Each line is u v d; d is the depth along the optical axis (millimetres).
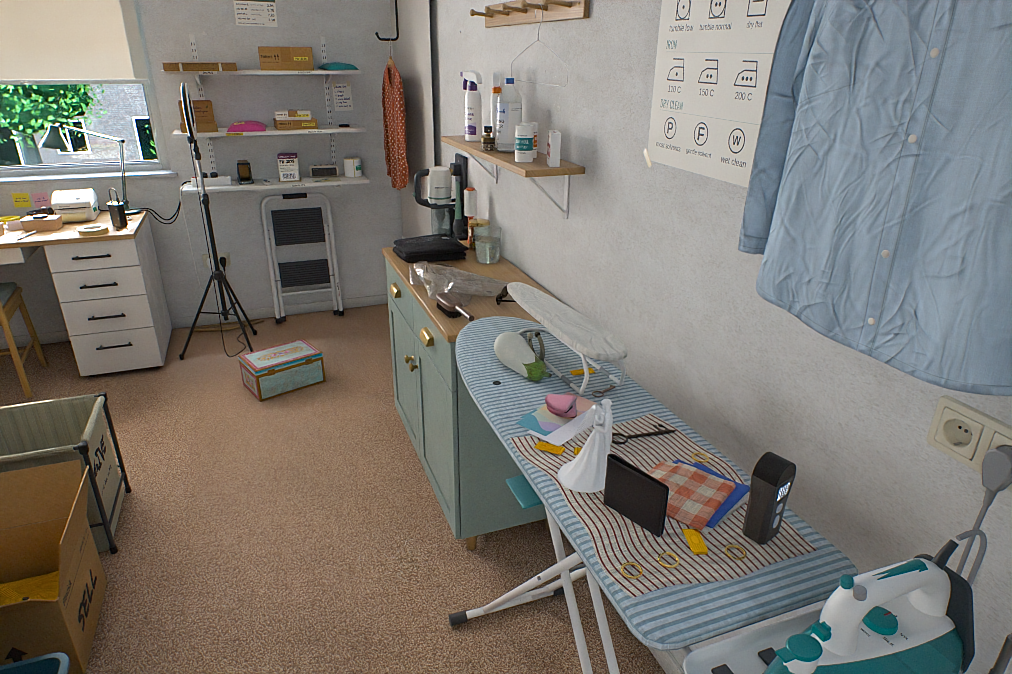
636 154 1579
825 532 1172
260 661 1795
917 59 790
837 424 1113
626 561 924
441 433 2129
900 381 989
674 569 910
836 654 717
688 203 1415
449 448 2020
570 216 1958
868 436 1057
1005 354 749
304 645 1844
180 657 1805
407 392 2613
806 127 950
